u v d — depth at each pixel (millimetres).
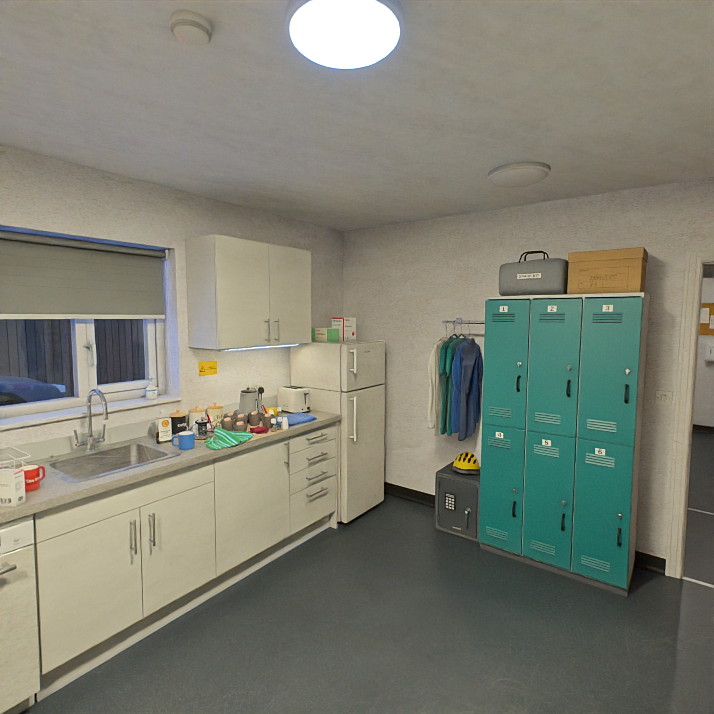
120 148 2200
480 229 3485
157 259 2927
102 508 2058
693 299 2722
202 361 3120
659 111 1799
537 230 3235
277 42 1340
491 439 3069
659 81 1571
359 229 4174
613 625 2434
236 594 2675
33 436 2339
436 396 3279
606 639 2330
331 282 4196
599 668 2141
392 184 2766
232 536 2669
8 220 2207
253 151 2220
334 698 1962
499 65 1461
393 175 2589
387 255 4009
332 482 3416
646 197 2838
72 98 1702
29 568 1824
